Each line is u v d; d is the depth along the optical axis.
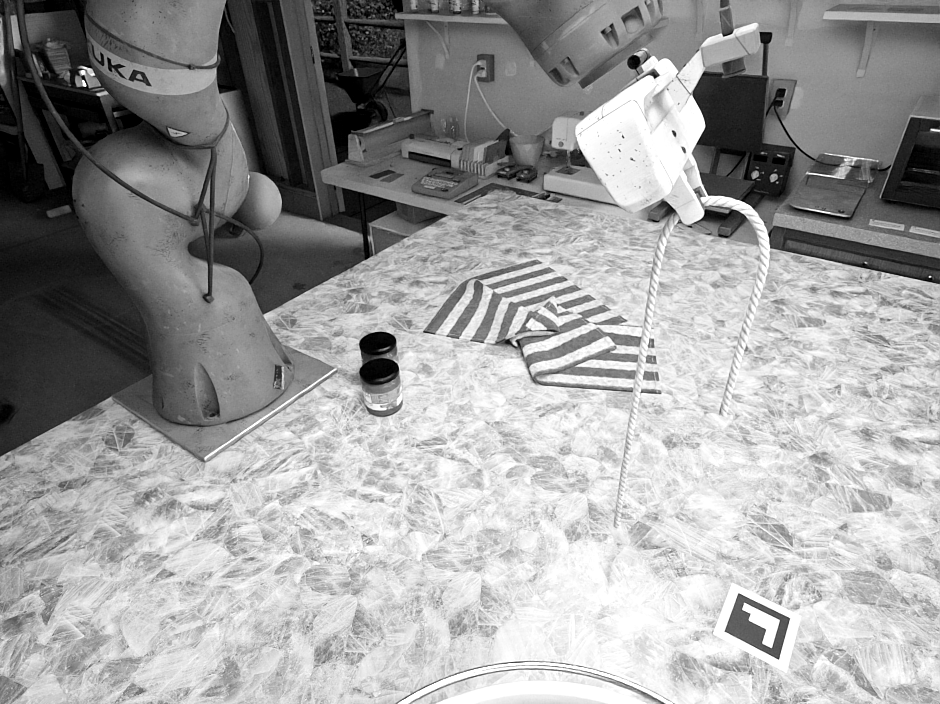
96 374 2.676
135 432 0.980
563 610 0.700
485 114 2.909
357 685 0.636
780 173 2.078
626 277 1.380
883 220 1.714
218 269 0.943
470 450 0.925
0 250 3.834
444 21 2.794
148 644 0.680
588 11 0.412
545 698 0.356
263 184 3.801
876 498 0.825
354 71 5.872
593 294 1.319
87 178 0.774
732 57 0.418
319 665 0.654
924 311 1.223
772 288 1.319
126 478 0.895
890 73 1.924
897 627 0.672
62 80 4.146
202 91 0.719
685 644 0.663
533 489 0.856
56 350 2.847
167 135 0.764
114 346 2.862
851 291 1.299
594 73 0.450
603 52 0.426
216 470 0.904
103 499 0.862
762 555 0.755
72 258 3.705
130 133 0.800
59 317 3.105
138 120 4.937
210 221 0.834
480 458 0.910
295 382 1.064
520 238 1.577
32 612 0.717
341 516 0.824
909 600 0.699
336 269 3.480
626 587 0.723
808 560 0.747
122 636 0.688
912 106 1.931
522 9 0.429
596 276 1.388
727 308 1.254
